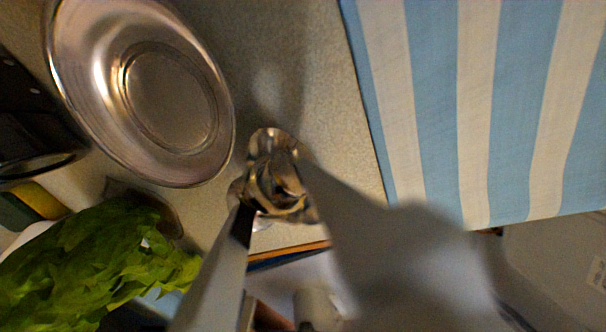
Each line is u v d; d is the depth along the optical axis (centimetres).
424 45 9.6
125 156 15.3
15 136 12.4
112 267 12.7
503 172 12.6
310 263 46.9
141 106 14.4
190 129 14.9
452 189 13.9
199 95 13.2
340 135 13.3
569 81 9.5
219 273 6.4
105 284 12.4
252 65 11.7
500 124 11.1
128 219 15.1
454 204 14.4
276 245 21.9
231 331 5.5
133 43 12.0
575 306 50.7
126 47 12.2
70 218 14.1
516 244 62.3
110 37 11.8
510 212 13.6
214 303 5.6
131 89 13.8
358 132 13.0
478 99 10.6
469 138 11.8
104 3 10.0
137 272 17.4
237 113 13.6
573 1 8.0
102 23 11.1
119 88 13.9
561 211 13.0
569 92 9.7
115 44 12.1
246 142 14.8
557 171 12.0
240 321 72.7
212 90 12.9
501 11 8.5
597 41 8.6
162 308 46.6
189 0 10.4
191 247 25.3
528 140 11.3
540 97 10.1
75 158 17.1
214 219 21.1
